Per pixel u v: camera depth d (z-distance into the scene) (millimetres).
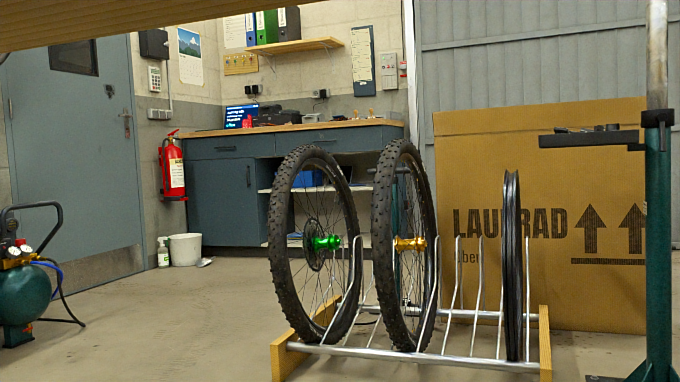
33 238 2805
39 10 438
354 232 2216
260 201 3823
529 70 3618
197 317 2470
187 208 4039
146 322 2433
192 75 4134
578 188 1988
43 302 2203
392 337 1575
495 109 2057
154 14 467
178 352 2029
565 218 2013
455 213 2157
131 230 3483
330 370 1786
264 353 1972
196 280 3238
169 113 3796
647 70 1352
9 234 2293
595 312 2004
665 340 1373
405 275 3089
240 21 4382
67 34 521
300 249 3769
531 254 2067
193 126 4135
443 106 3842
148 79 3650
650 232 1371
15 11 437
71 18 466
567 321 2042
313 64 4192
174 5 443
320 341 1764
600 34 3448
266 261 3719
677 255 3244
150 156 3665
